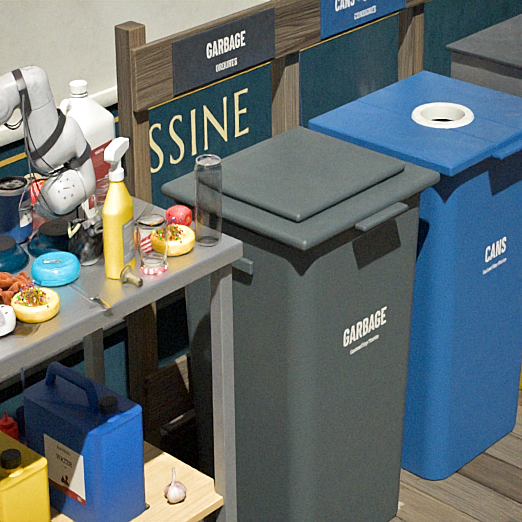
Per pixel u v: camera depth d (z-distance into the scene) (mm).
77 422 3715
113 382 4882
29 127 3440
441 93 4682
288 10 4376
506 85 4879
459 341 4461
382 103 4616
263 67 5100
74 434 3714
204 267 3616
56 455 3790
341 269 3949
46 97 3421
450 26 5833
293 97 4501
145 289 3487
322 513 4150
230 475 3878
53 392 3843
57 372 3827
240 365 4101
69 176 3512
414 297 4421
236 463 4227
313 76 5299
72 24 4454
